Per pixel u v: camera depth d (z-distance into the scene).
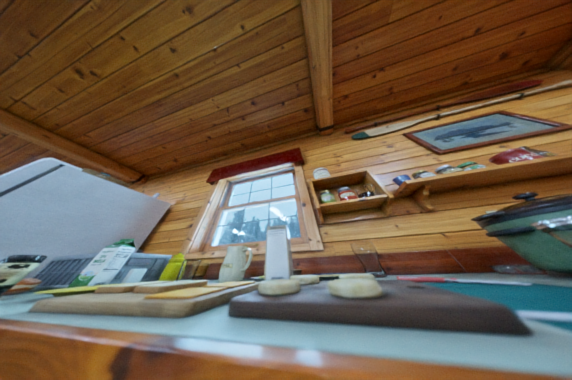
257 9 0.803
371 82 1.154
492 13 0.853
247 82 1.120
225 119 1.387
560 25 0.912
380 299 0.132
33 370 0.111
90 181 0.872
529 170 0.538
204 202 1.205
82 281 0.450
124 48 0.920
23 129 1.282
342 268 0.562
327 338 0.097
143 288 0.246
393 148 0.995
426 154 0.870
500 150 0.737
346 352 0.082
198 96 1.193
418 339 0.091
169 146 1.658
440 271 0.472
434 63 1.060
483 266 0.450
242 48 0.943
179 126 1.434
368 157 1.008
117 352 0.102
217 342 0.099
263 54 0.974
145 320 0.151
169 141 1.595
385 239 0.605
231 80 1.101
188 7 0.787
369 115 1.414
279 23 0.853
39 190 0.700
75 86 1.093
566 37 0.962
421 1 0.802
